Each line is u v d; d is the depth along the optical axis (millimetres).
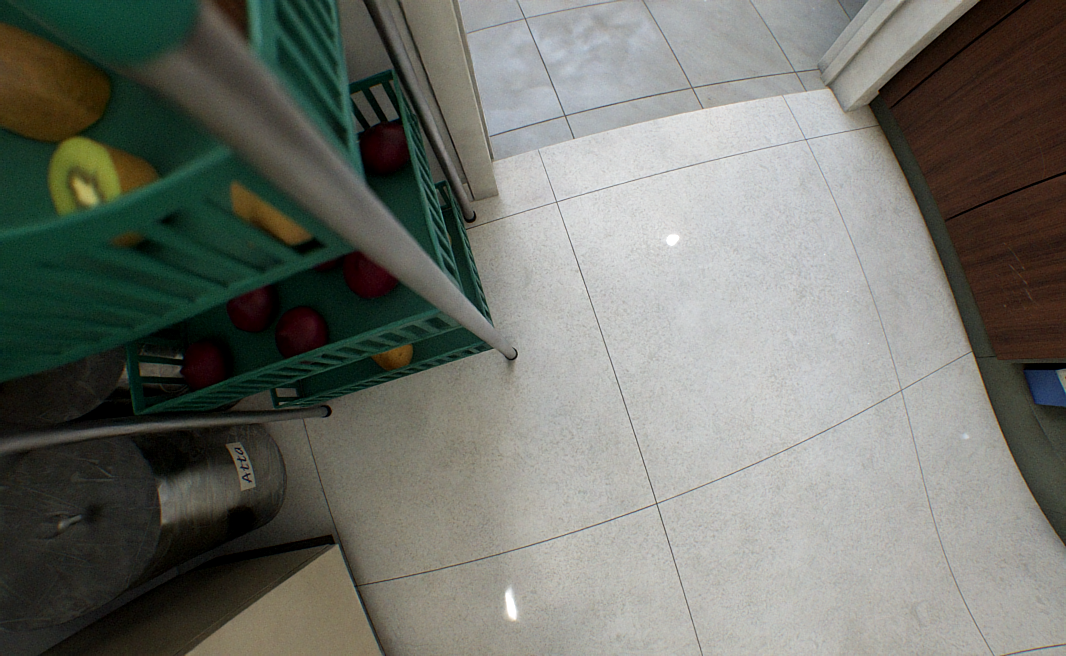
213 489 562
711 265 857
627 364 826
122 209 103
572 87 918
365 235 150
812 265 861
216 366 421
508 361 825
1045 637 741
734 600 753
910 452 799
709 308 844
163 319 183
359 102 505
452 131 617
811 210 881
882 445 802
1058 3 553
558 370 823
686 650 736
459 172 766
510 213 869
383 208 157
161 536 456
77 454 466
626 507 784
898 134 874
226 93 68
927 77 724
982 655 732
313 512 773
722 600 754
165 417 391
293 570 549
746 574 762
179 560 507
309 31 222
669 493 789
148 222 114
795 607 748
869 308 848
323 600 565
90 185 166
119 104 214
